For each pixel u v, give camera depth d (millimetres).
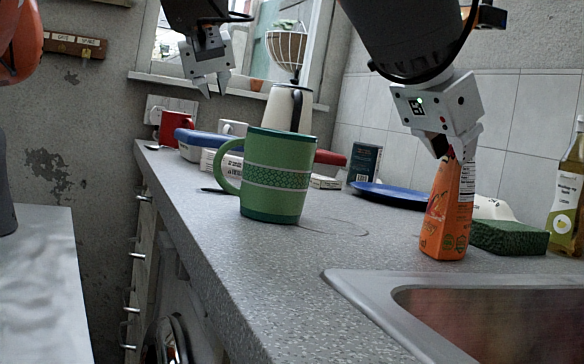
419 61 476
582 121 702
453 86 492
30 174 1370
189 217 577
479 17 528
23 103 1331
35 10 868
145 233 1267
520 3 952
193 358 803
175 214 610
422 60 476
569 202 711
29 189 1375
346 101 1608
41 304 653
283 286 396
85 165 1423
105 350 1533
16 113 1328
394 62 483
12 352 516
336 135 1648
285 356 276
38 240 918
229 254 458
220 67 821
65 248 906
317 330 320
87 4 1347
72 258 861
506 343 502
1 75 869
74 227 1440
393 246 605
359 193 1059
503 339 500
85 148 1415
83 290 1479
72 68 1364
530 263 630
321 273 441
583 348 556
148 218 1237
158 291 1124
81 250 1458
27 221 1025
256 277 406
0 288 672
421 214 907
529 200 882
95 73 1390
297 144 607
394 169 1312
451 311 468
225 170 955
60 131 1382
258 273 418
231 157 949
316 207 794
